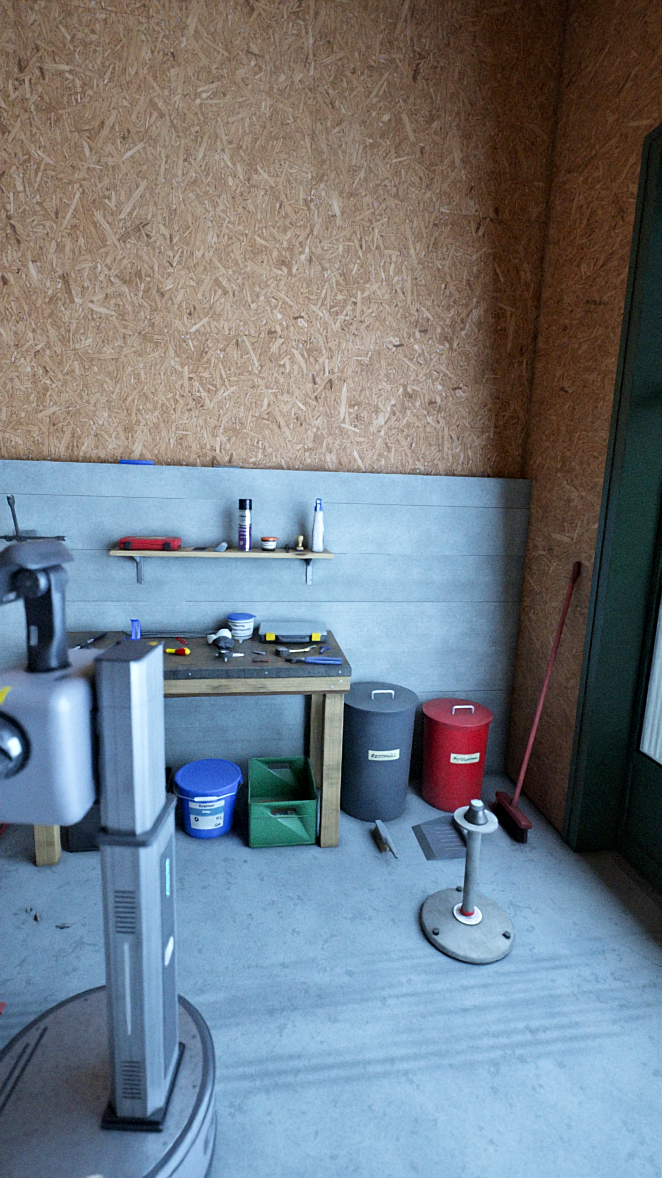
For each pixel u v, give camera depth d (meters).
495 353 2.818
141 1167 1.077
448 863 2.373
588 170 2.402
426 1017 1.677
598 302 2.327
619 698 2.359
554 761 2.636
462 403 2.839
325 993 1.746
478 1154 1.335
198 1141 1.159
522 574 2.950
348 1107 1.427
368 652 2.902
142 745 1.027
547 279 2.728
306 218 2.579
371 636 2.889
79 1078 1.233
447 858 2.398
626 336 2.143
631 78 2.134
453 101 2.580
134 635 2.479
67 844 2.413
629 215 2.140
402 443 2.831
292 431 2.741
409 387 2.786
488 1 2.527
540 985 1.799
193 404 2.652
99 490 2.567
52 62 2.330
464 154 2.628
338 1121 1.395
